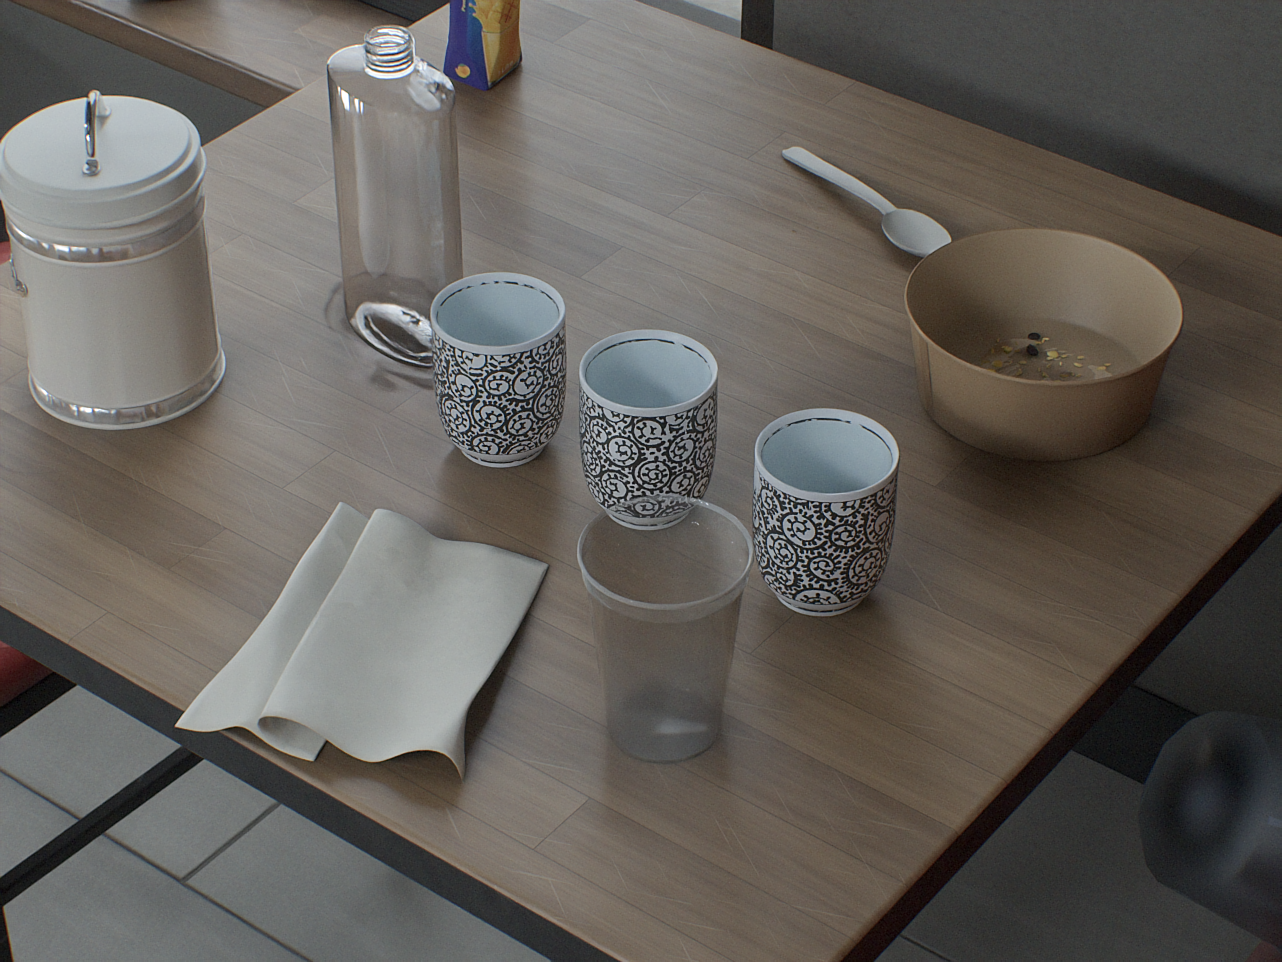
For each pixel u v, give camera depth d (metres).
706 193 1.698
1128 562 1.419
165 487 1.465
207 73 2.440
